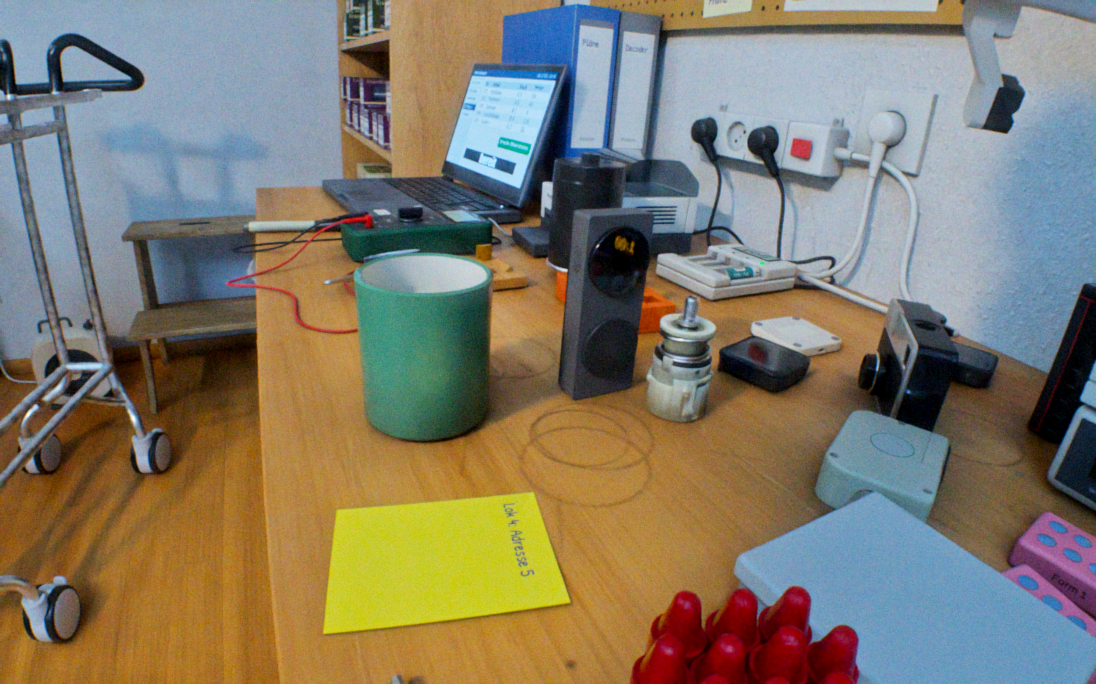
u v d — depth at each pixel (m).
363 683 0.202
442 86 1.188
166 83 1.686
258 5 1.716
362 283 0.317
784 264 0.653
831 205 0.706
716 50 0.850
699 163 0.915
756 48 0.780
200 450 1.514
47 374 1.588
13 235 1.637
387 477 0.314
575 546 0.276
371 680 0.204
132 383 1.796
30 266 1.691
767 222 0.804
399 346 0.317
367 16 1.406
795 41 0.720
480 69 1.063
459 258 0.373
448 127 1.226
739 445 0.365
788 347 0.497
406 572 0.253
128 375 1.840
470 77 1.094
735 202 0.855
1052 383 0.381
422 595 0.241
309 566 0.252
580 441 0.358
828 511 0.309
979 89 0.190
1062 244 0.478
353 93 1.673
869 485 0.296
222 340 2.043
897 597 0.186
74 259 1.746
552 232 0.620
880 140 0.603
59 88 1.106
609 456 0.345
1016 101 0.184
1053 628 0.171
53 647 0.915
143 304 1.729
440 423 0.340
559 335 0.506
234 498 1.356
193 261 1.916
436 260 0.376
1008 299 0.529
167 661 0.939
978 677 0.155
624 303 0.391
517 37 1.027
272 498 0.290
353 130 1.700
